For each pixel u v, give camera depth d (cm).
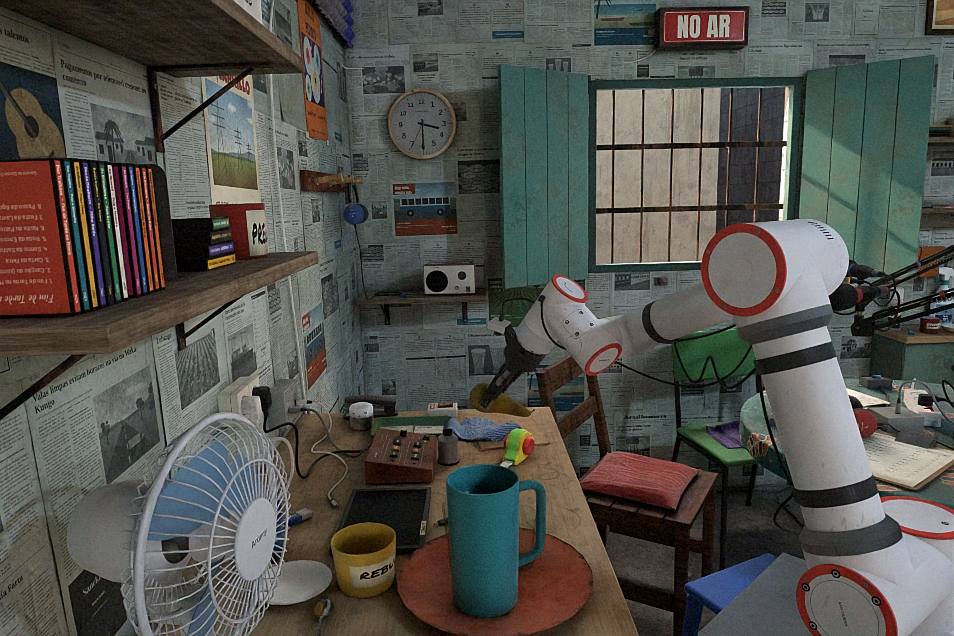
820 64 265.9
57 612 73.1
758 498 294.9
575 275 275.0
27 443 69.3
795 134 271.6
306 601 96.1
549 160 258.2
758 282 78.7
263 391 130.8
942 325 273.3
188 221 83.3
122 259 58.2
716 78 266.9
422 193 273.6
